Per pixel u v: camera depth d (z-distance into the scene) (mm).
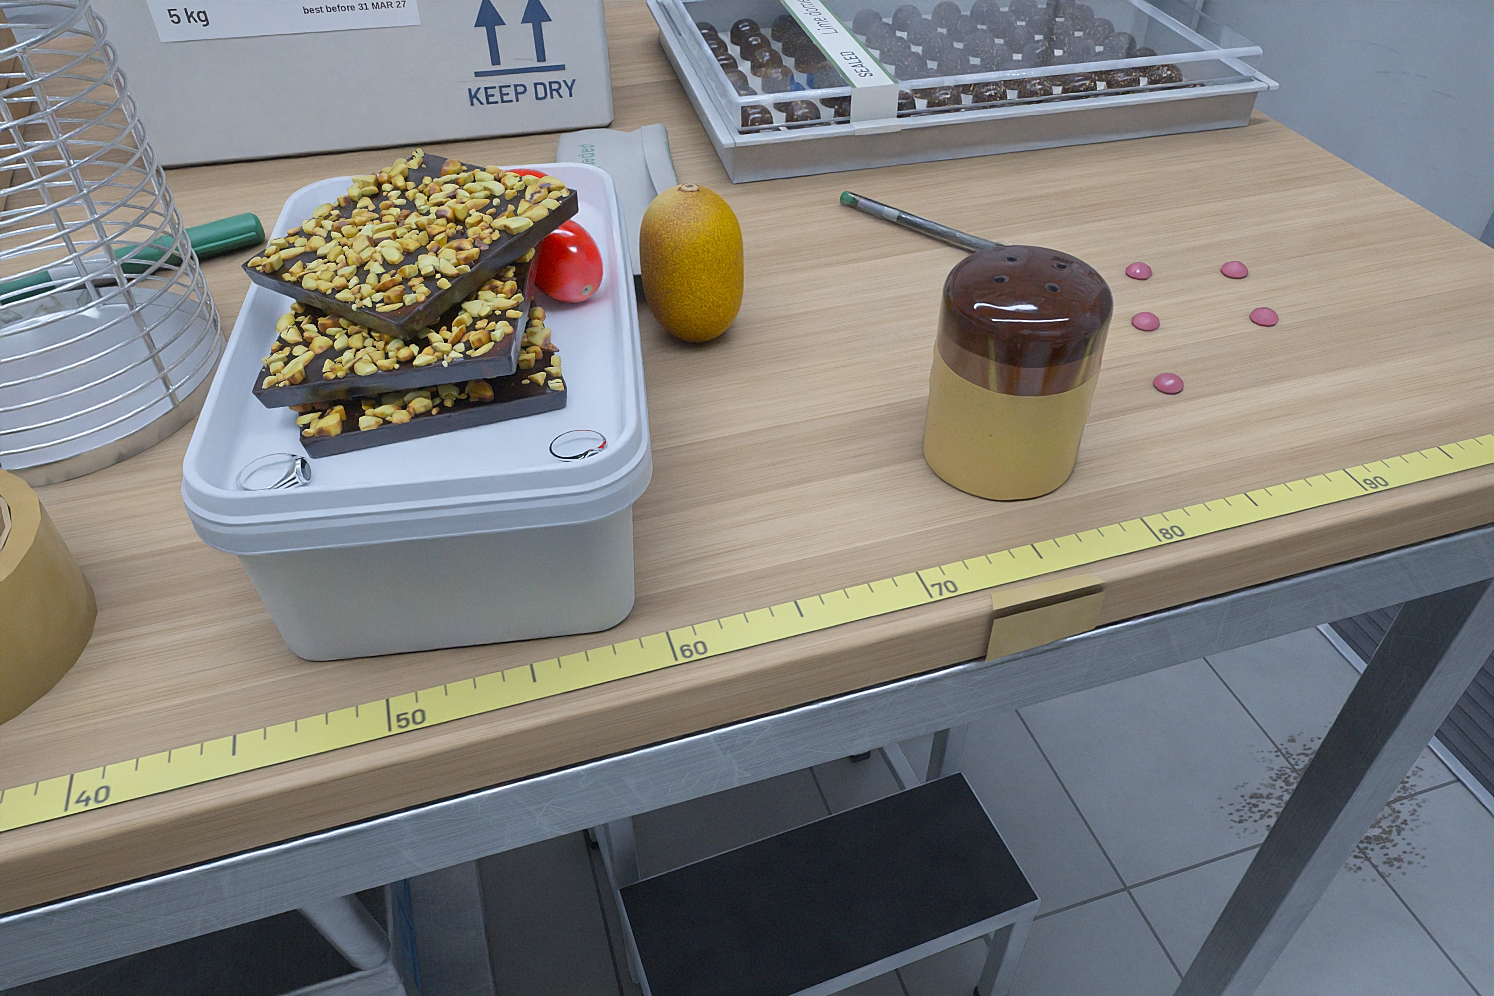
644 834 1339
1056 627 422
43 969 367
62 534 438
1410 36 1920
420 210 404
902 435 484
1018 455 433
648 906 1026
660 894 1035
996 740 1441
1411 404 500
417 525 336
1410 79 1937
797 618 401
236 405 376
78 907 353
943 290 423
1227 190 663
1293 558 448
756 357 530
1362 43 2018
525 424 378
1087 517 443
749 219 637
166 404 502
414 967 1058
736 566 423
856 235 622
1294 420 491
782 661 389
